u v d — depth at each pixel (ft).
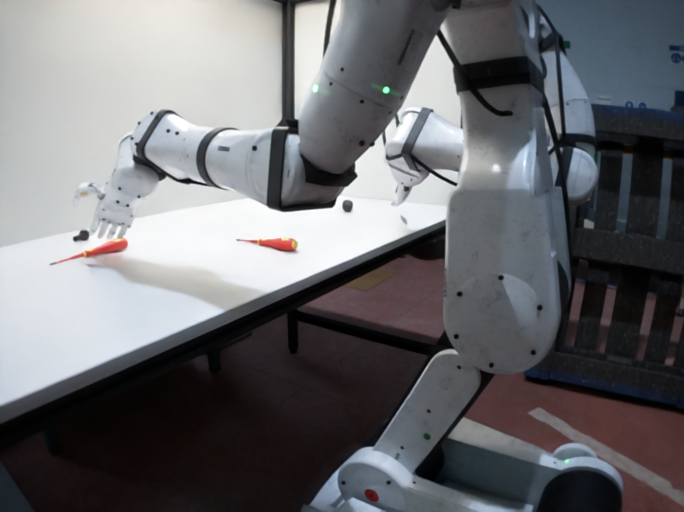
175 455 4.479
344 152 1.469
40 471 3.888
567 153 2.182
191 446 4.655
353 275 3.038
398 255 3.613
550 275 1.669
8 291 2.164
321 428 5.100
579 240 5.577
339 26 1.301
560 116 2.123
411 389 2.319
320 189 1.629
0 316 1.820
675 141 5.102
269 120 5.869
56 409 1.389
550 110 2.034
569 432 4.813
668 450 4.211
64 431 4.624
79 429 4.709
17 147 3.179
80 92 3.590
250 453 4.610
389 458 2.437
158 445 4.615
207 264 2.749
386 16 1.201
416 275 10.959
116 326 1.803
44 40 3.155
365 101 1.335
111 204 2.489
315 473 4.337
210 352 6.221
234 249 3.121
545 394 5.679
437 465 2.632
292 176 1.499
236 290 2.289
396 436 2.398
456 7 1.334
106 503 3.637
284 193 1.533
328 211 4.712
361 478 2.467
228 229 3.795
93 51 3.596
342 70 1.307
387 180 5.564
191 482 4.092
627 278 5.618
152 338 1.709
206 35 4.698
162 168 2.152
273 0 5.460
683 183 5.130
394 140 2.612
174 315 1.947
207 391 5.799
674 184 5.203
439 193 5.232
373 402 5.647
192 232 3.679
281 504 3.888
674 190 5.208
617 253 5.305
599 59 16.395
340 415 5.363
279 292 2.335
